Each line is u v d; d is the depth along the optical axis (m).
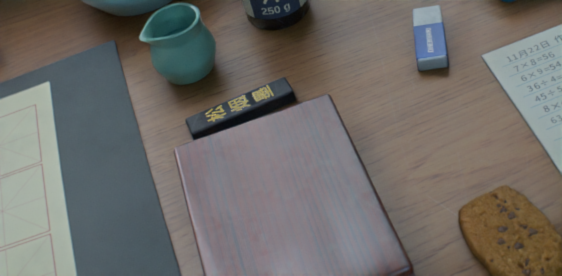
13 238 0.597
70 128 0.684
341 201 0.531
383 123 0.623
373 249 0.497
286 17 0.725
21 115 0.707
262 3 0.717
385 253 0.493
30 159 0.662
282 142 0.582
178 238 0.576
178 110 0.680
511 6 0.695
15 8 0.851
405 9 0.721
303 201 0.537
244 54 0.718
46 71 0.751
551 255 0.488
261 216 0.534
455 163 0.579
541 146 0.573
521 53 0.645
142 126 0.673
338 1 0.749
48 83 0.735
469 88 0.632
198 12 0.691
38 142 0.676
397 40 0.692
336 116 0.591
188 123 0.649
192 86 0.699
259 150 0.581
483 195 0.536
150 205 0.601
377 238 0.503
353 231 0.511
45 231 0.597
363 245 0.501
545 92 0.608
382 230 0.507
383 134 0.614
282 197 0.543
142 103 0.695
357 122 0.629
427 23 0.682
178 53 0.680
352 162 0.555
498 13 0.692
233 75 0.700
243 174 0.566
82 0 0.780
